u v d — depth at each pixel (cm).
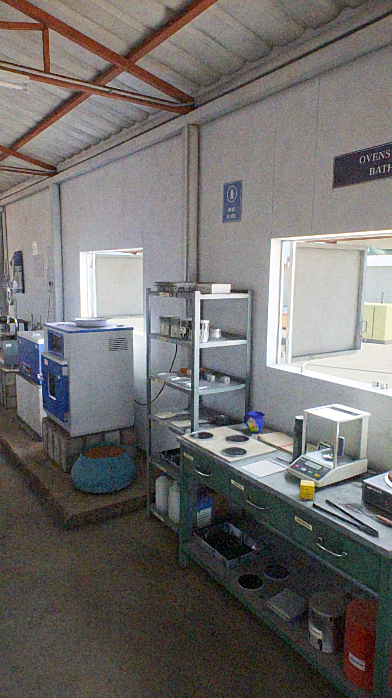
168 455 366.8
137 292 615.2
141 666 234.4
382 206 238.8
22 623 261.9
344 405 267.0
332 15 251.7
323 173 266.8
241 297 315.7
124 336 437.8
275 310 314.3
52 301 664.6
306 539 216.5
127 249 476.7
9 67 285.2
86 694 219.3
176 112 353.3
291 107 282.4
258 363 323.1
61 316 628.5
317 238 284.4
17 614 268.5
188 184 360.1
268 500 235.5
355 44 235.8
